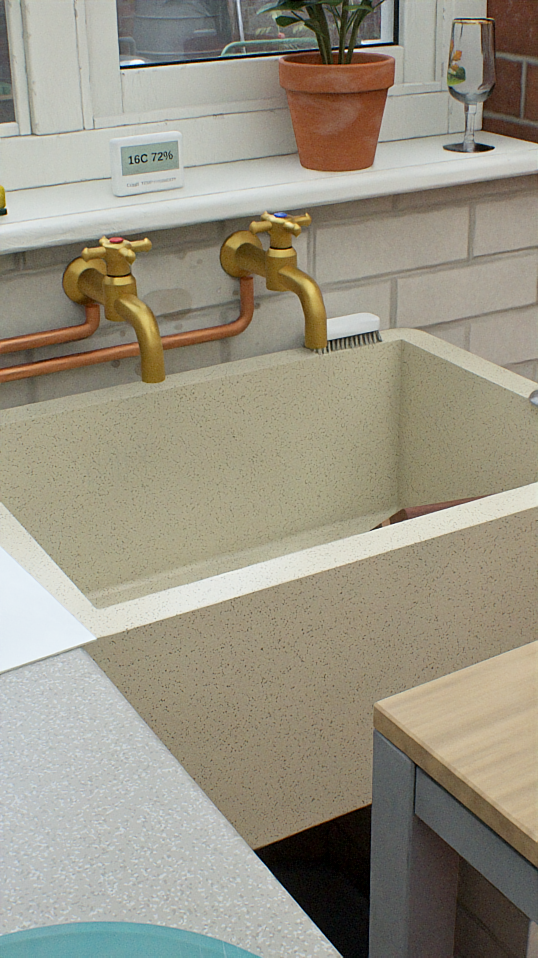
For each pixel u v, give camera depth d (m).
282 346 1.472
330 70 1.375
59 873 0.607
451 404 1.431
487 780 0.608
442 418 1.451
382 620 1.048
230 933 0.570
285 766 1.056
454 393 1.422
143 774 0.674
